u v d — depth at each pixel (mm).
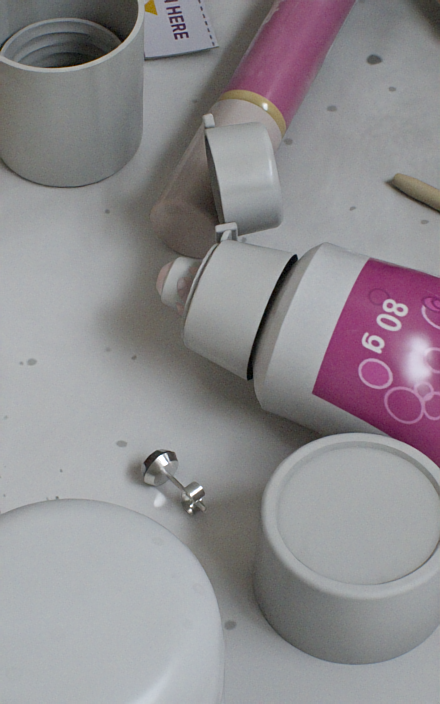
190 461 362
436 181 404
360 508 332
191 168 385
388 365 342
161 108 415
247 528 354
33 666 281
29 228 395
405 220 397
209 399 370
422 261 391
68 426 366
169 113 414
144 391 371
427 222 397
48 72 372
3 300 384
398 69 423
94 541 294
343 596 321
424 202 398
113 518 297
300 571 323
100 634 285
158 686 281
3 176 403
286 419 368
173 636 285
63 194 401
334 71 422
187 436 365
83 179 399
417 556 327
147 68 422
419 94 418
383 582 323
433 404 343
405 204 400
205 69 422
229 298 350
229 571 348
